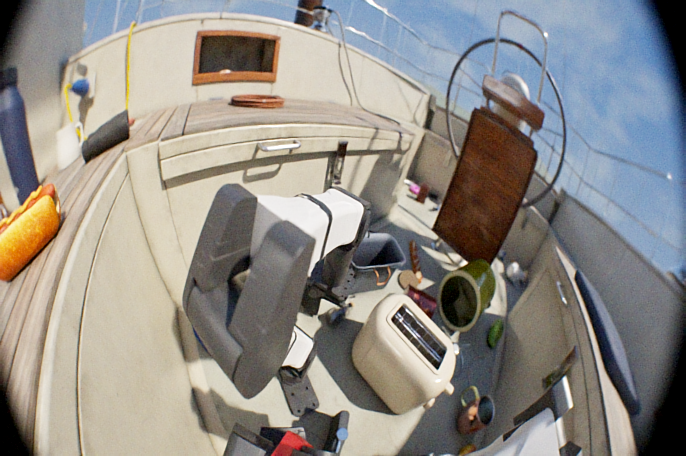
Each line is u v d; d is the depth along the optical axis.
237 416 0.269
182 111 0.399
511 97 0.421
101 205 0.093
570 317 0.146
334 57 0.935
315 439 0.282
